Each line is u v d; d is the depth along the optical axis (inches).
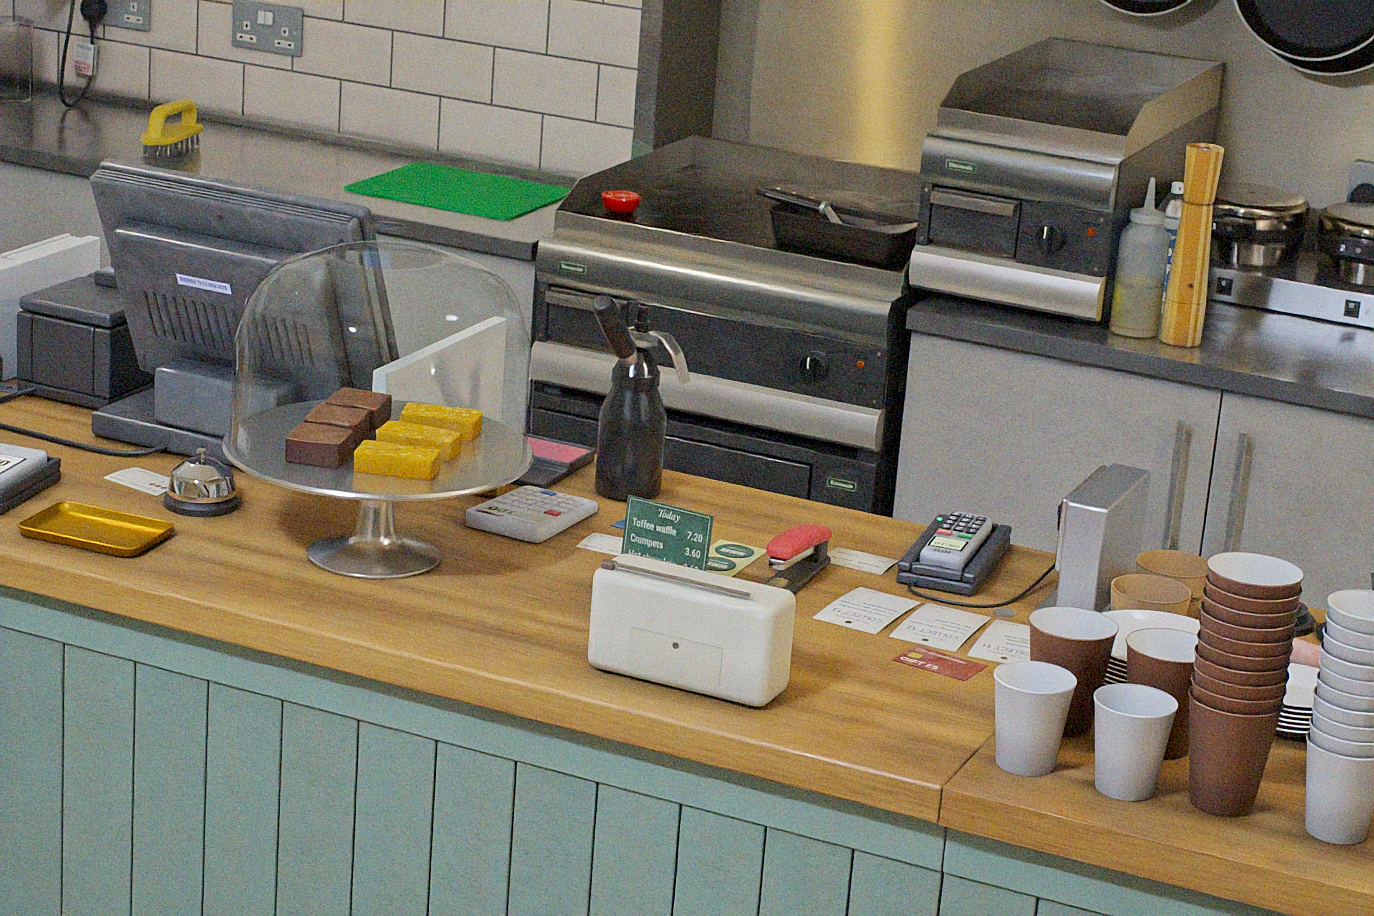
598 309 133.89
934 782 110.83
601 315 134.05
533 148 204.09
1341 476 170.80
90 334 144.21
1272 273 184.89
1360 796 107.47
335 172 201.26
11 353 148.88
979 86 184.31
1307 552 172.82
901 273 179.11
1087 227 174.67
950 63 200.41
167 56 214.53
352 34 207.69
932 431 180.70
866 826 113.40
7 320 148.02
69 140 204.36
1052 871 110.61
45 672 128.47
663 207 192.80
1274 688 107.96
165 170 137.49
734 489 141.48
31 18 218.58
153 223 137.89
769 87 206.35
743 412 183.45
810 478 183.72
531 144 204.06
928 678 120.59
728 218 191.26
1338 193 191.78
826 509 139.71
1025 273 176.59
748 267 183.20
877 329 178.37
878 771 111.53
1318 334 180.14
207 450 132.87
